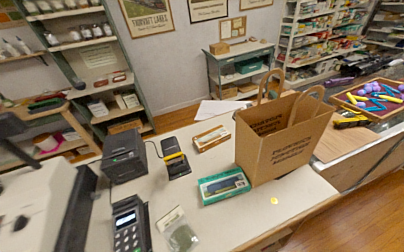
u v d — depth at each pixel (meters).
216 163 0.690
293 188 0.568
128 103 1.997
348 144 0.648
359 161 0.801
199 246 0.469
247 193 0.573
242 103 1.846
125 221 0.488
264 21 2.408
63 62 1.730
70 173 0.567
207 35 2.230
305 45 2.868
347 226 1.201
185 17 2.009
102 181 0.688
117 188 0.652
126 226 0.480
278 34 2.598
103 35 1.804
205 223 0.514
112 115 1.957
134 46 1.992
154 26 1.942
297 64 2.527
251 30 2.417
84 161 0.793
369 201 1.312
